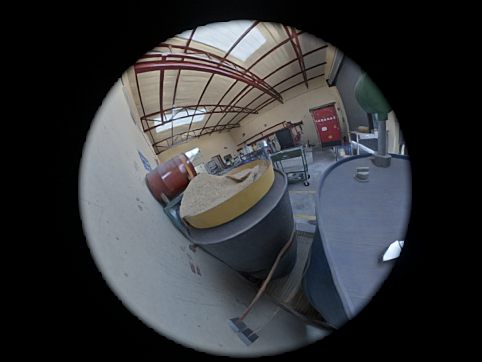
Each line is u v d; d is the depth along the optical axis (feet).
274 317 0.549
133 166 1.045
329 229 0.329
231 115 15.802
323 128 7.549
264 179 0.792
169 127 8.707
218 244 0.613
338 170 0.639
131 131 1.203
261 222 0.634
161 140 9.766
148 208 1.072
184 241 1.728
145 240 0.534
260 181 0.755
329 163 6.095
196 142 18.936
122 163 0.603
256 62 3.398
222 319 0.294
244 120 20.406
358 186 0.353
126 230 0.327
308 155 8.414
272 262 0.958
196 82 4.223
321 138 8.580
